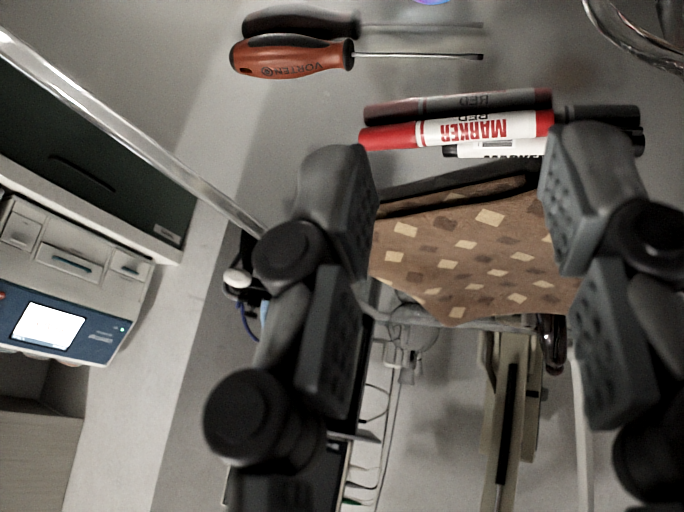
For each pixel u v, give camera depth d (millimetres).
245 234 1006
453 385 1453
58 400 1298
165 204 1208
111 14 222
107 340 1110
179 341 1123
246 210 489
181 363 1089
